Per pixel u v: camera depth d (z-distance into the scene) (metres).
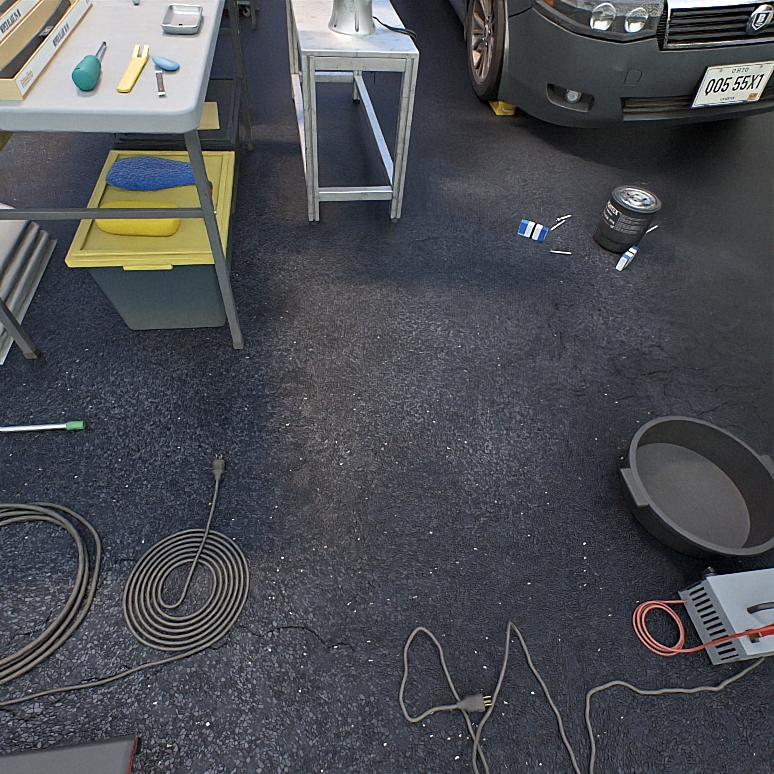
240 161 2.181
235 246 1.803
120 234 1.302
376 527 1.176
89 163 2.075
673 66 2.039
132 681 0.946
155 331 1.512
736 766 0.937
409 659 1.007
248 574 1.080
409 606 1.071
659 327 1.706
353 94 2.611
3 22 0.975
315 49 1.460
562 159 2.432
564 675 1.010
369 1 1.527
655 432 1.342
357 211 2.007
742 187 2.396
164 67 0.934
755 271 1.962
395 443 1.328
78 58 0.953
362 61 1.504
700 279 1.899
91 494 1.172
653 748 0.944
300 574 1.095
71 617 0.998
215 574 1.075
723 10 1.915
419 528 1.183
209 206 1.118
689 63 2.033
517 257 1.896
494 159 2.377
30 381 1.361
